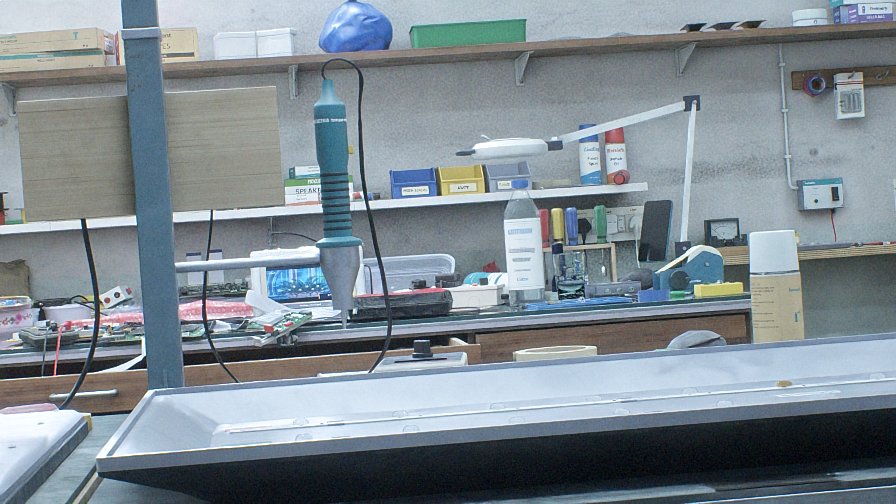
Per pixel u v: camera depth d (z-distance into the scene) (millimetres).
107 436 1892
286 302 3739
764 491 1250
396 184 4247
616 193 4496
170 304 2006
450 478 1304
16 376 3749
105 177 2037
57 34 4171
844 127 4587
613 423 1264
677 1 4538
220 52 4268
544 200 4507
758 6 4561
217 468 1237
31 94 4371
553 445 1270
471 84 4485
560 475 1321
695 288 3662
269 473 1257
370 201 4209
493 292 3789
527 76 4500
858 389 1645
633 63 4528
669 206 4232
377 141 4461
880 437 1330
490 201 4365
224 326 3551
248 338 3474
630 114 4528
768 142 4566
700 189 4549
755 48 4561
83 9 4383
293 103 4439
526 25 4498
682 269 3831
